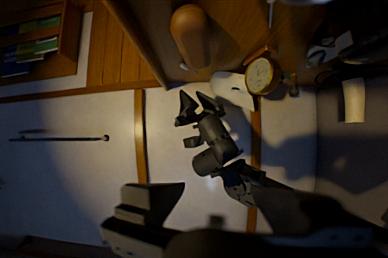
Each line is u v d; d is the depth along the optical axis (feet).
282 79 1.030
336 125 1.233
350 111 0.823
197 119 0.840
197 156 0.909
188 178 1.494
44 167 1.475
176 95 1.485
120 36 1.458
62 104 1.471
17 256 1.402
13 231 1.478
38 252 1.293
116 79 1.463
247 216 1.498
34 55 1.307
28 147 1.470
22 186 1.474
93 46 1.455
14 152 1.468
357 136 1.019
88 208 1.486
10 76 1.431
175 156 1.491
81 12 1.448
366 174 0.933
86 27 1.464
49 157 1.475
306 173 1.509
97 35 1.454
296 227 0.185
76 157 1.479
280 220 0.235
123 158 1.485
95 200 1.486
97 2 1.449
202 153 0.877
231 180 0.662
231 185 0.661
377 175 0.851
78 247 1.490
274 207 0.262
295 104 1.499
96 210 1.488
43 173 1.476
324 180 1.366
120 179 1.487
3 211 1.473
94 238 1.491
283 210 0.229
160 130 1.487
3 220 1.474
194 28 0.461
